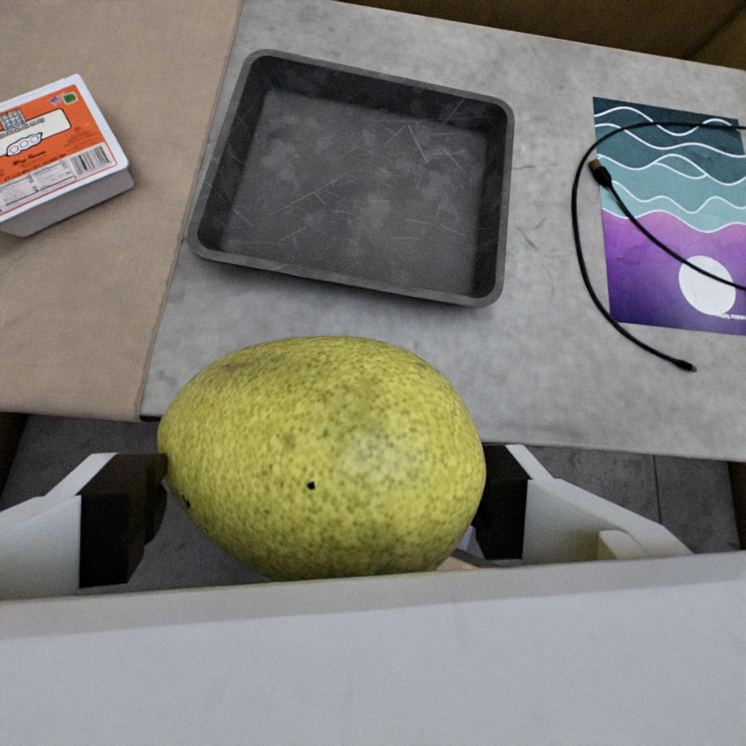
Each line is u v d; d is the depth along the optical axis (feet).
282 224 1.390
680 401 1.385
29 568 0.217
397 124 1.562
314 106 1.542
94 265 1.286
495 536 0.281
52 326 1.220
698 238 1.583
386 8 4.976
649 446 1.328
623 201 1.593
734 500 4.028
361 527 0.219
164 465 0.296
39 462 3.466
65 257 1.283
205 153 1.447
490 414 1.299
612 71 1.789
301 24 1.665
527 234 1.504
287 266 1.196
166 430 0.321
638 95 1.766
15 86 1.434
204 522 0.270
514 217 1.518
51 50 1.491
